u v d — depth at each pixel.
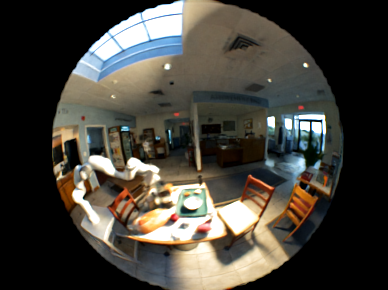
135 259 0.278
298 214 0.413
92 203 0.949
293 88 1.320
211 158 4.460
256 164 3.137
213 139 4.876
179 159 4.639
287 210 0.608
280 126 3.576
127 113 3.557
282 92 1.834
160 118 4.836
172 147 7.344
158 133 4.973
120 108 2.646
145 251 0.527
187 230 0.490
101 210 0.455
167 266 0.370
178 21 0.448
